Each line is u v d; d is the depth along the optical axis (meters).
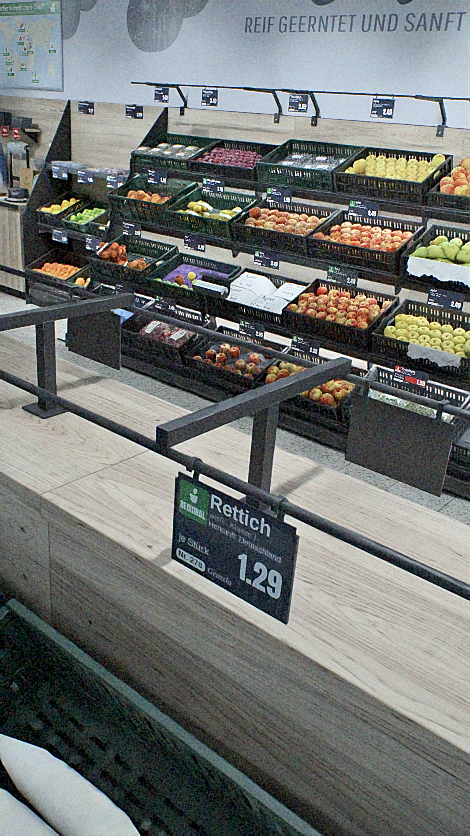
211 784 0.776
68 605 0.960
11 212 6.439
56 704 0.968
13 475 0.951
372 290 4.349
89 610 0.928
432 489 0.938
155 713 0.750
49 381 1.134
